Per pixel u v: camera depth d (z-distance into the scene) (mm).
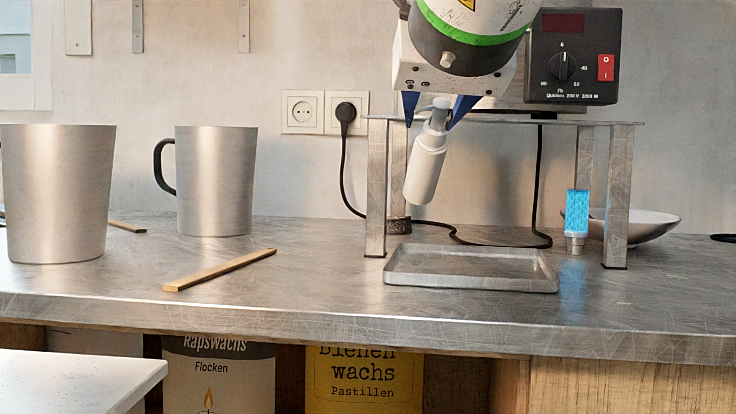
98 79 1359
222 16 1310
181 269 819
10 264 820
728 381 623
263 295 705
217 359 1077
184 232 1065
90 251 856
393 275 759
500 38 536
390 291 736
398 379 1071
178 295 696
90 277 764
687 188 1223
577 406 646
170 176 1359
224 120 1331
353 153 1302
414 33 583
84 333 1143
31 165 807
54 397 434
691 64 1199
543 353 625
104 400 432
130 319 680
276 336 660
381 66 1277
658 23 1200
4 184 831
